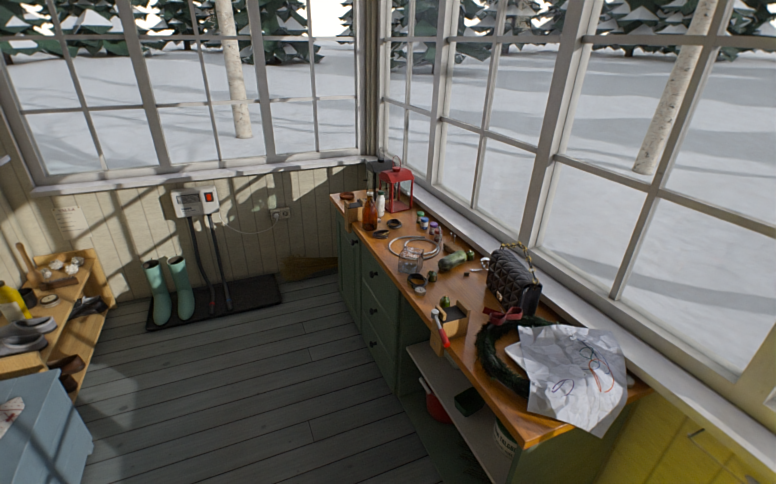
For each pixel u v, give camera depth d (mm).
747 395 847
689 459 961
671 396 909
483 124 1591
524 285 1134
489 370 990
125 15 1927
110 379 1976
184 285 2451
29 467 1184
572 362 1010
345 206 1847
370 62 2457
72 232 2259
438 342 1135
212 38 2129
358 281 1999
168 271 2591
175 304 2540
